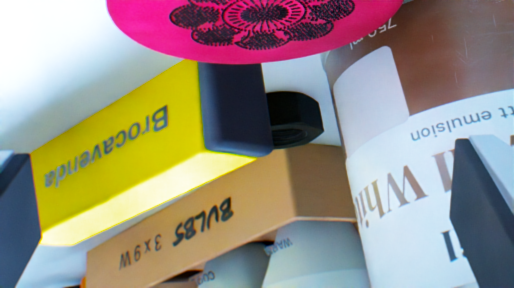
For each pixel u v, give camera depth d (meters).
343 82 0.257
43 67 0.260
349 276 0.343
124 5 0.201
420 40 0.238
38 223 0.107
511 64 0.226
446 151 0.215
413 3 0.247
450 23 0.238
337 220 0.349
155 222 0.423
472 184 0.102
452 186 0.114
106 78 0.275
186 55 0.231
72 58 0.258
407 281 0.206
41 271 0.500
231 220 0.369
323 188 0.354
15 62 0.254
